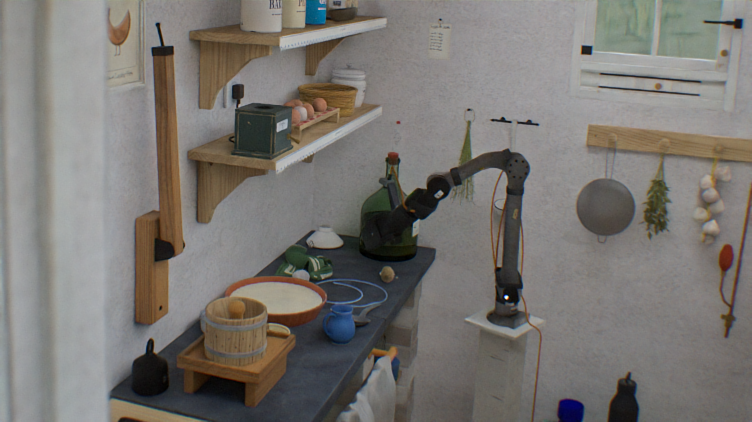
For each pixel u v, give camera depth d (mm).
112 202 1885
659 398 2812
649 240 2751
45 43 551
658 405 2816
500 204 2887
